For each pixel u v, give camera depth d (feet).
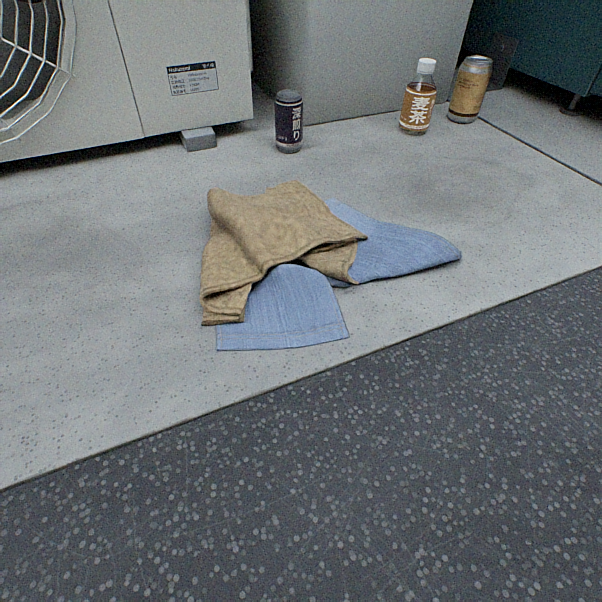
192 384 1.351
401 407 1.301
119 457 1.177
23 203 2.104
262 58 3.077
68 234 1.920
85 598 0.945
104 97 2.207
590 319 1.575
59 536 1.033
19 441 1.205
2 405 1.288
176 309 1.587
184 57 2.235
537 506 1.096
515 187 2.263
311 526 1.056
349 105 2.818
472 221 2.026
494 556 1.013
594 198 2.193
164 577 0.974
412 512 1.082
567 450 1.206
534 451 1.202
